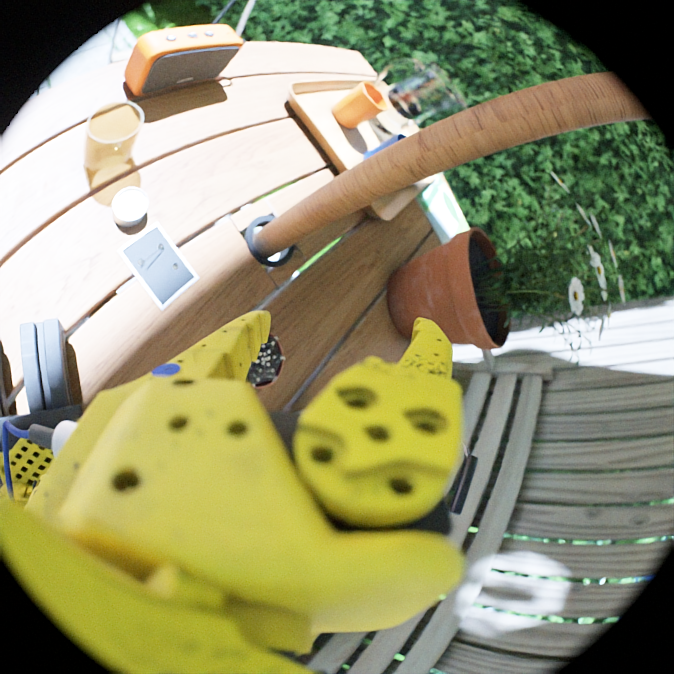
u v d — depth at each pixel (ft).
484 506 2.482
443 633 1.511
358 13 2.482
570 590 1.268
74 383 0.673
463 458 2.856
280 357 0.943
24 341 0.485
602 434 2.143
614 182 2.325
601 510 1.617
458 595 1.748
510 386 3.209
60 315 0.651
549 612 1.232
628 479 1.601
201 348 0.265
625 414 2.066
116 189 0.765
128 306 0.812
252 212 1.141
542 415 2.895
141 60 0.575
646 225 2.400
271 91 1.231
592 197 2.880
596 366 2.776
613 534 1.359
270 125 1.218
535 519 2.030
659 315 2.368
